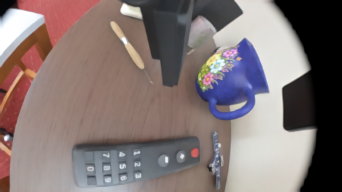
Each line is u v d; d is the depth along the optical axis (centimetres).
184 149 13.6
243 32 21.8
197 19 13.9
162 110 15.4
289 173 7.7
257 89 10.1
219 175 17.7
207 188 16.6
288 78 10.6
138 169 10.7
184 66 19.7
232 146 22.7
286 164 9.0
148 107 14.6
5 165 30.3
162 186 13.2
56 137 9.4
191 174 15.5
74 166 8.4
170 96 16.5
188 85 18.9
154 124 14.4
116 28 13.9
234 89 12.2
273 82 14.5
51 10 55.7
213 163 16.7
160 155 11.8
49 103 9.6
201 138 17.8
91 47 12.8
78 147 9.0
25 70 31.7
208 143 18.4
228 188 19.3
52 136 9.3
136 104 13.9
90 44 12.8
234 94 12.7
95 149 9.6
